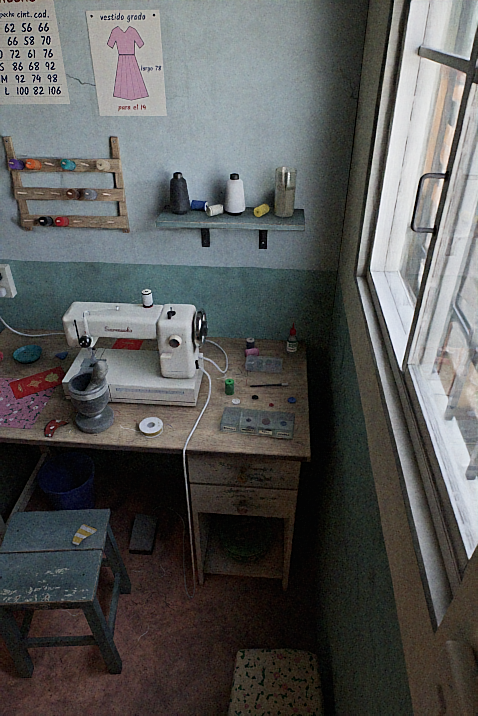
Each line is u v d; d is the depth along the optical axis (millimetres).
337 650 1223
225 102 1339
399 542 711
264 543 1782
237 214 1433
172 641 1644
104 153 1443
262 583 1814
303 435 1376
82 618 1704
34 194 1505
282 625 1688
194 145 1410
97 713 1466
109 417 1398
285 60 1270
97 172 1478
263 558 1808
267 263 1605
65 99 1362
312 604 1749
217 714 1468
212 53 1275
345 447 1255
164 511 2074
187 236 1572
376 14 1089
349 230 1377
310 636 1658
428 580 603
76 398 1308
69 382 1331
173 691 1519
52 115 1393
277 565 1785
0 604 1290
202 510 1522
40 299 1749
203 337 1436
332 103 1319
